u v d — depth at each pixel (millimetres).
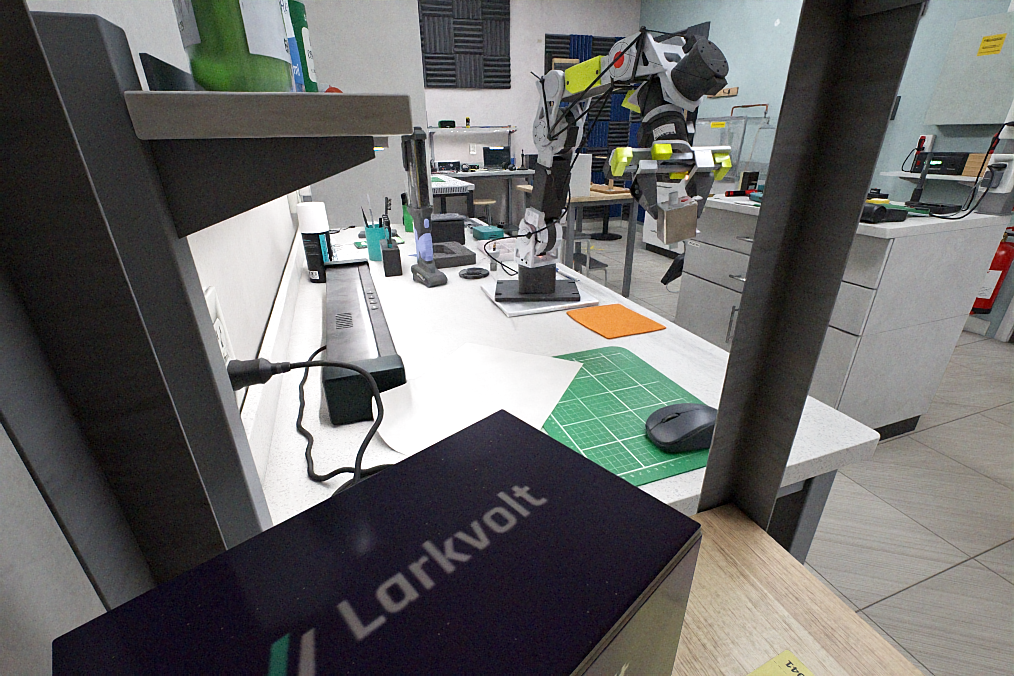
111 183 221
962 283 1572
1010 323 2576
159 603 91
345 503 115
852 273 1478
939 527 1412
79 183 158
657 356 734
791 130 249
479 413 591
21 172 152
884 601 1194
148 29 468
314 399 631
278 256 1124
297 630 85
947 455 1721
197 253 508
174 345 257
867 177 239
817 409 588
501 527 107
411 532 106
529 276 956
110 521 196
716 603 285
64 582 224
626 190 3053
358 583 94
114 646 83
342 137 257
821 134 257
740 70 3976
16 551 198
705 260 2073
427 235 1074
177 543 221
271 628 86
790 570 306
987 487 1564
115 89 208
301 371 708
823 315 272
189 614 89
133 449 197
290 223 1522
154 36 482
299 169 256
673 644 120
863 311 1464
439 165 4647
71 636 85
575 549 101
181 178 240
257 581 95
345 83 1917
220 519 307
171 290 246
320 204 1079
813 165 264
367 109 236
